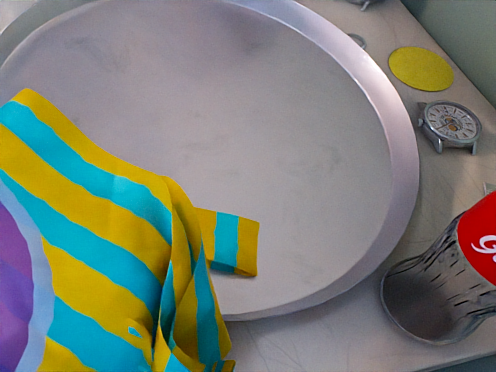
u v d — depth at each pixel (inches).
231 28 17.38
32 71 16.18
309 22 16.99
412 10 18.32
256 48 16.89
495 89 15.95
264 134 15.00
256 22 17.56
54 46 16.78
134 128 15.04
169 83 16.01
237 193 13.92
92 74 16.15
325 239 13.23
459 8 16.60
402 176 13.94
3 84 15.86
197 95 15.76
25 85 15.86
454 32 16.92
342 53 16.43
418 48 17.14
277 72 16.33
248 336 11.99
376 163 14.52
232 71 16.32
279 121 15.27
